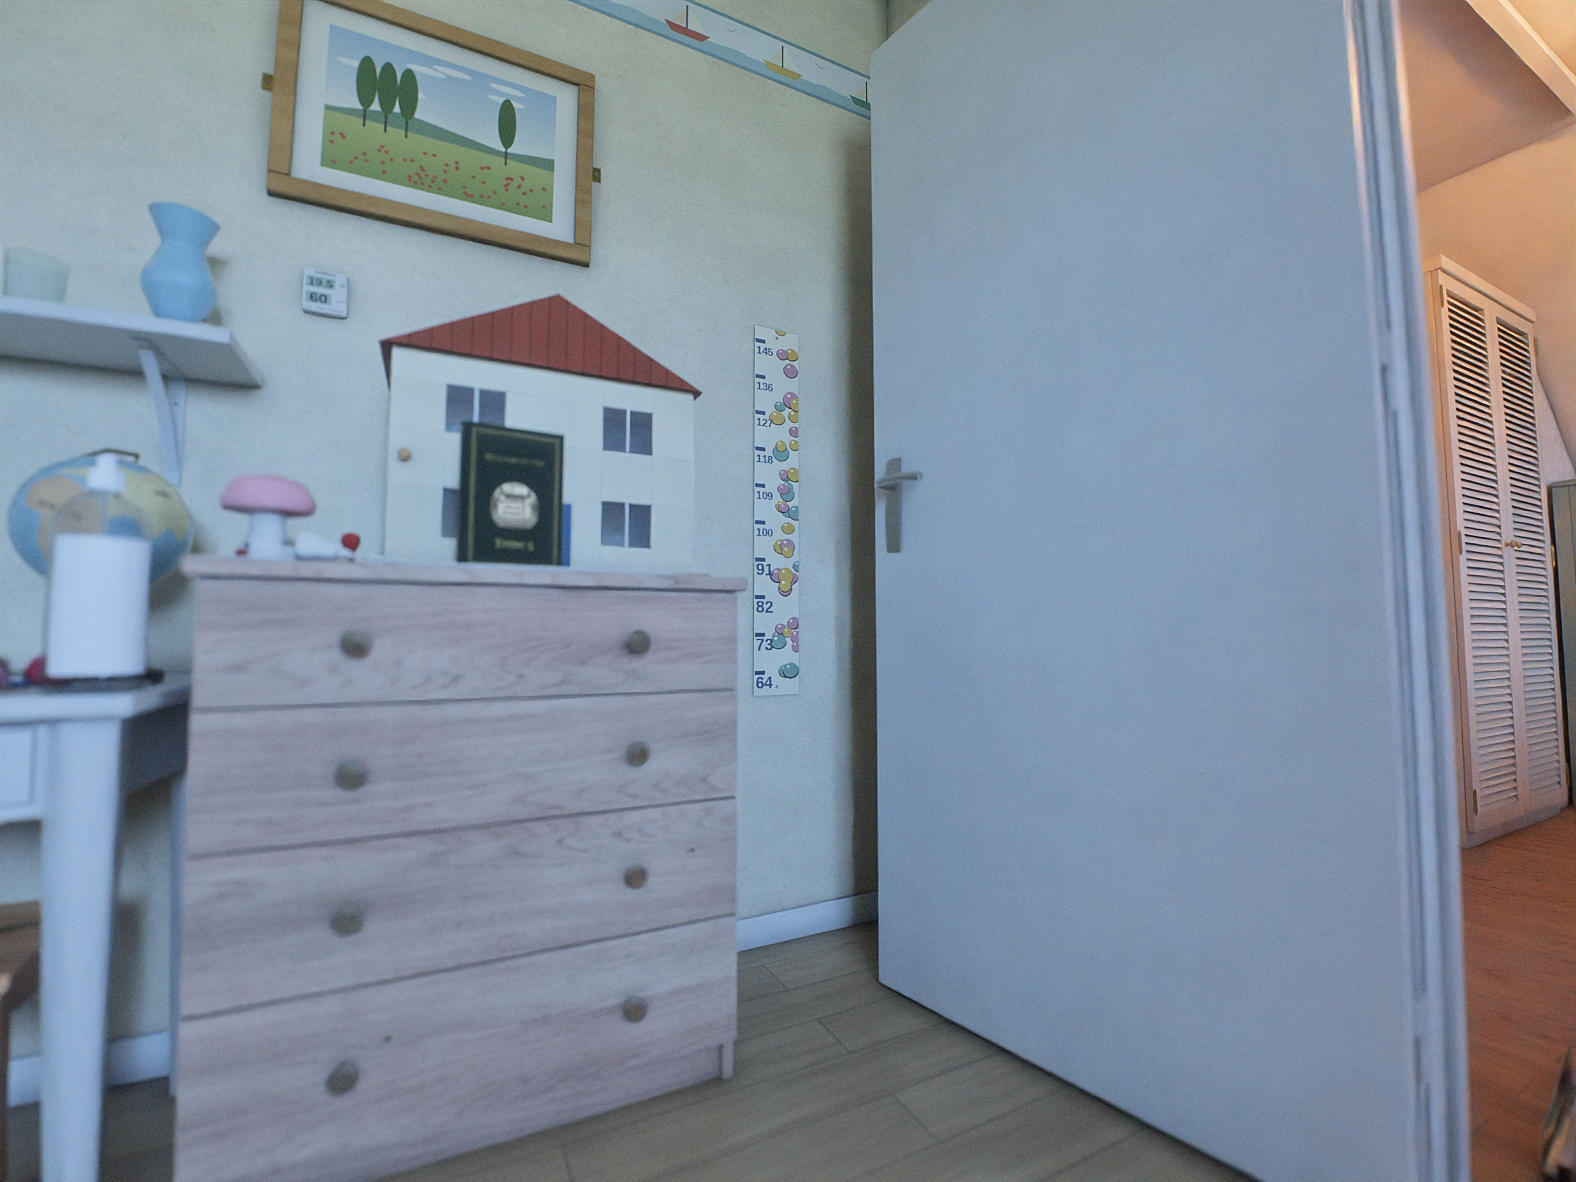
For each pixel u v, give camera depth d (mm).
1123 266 1071
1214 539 956
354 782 859
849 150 1848
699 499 1592
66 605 726
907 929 1355
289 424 1237
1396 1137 775
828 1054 1177
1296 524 881
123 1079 1073
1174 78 1019
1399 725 813
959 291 1319
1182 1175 901
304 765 861
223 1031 807
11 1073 1014
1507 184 2586
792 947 1585
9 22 1085
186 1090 788
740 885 1583
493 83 1422
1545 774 2561
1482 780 2306
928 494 1359
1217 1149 917
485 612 969
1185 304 997
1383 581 810
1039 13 1203
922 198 1401
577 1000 994
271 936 835
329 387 1269
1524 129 2402
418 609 931
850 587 1767
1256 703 908
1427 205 2783
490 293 1409
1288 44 904
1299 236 889
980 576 1257
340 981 864
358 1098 865
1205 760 953
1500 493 2493
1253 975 896
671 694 1085
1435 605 858
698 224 1631
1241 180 944
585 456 1197
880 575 1451
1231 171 954
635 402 1243
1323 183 870
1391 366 854
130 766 833
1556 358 2849
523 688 986
